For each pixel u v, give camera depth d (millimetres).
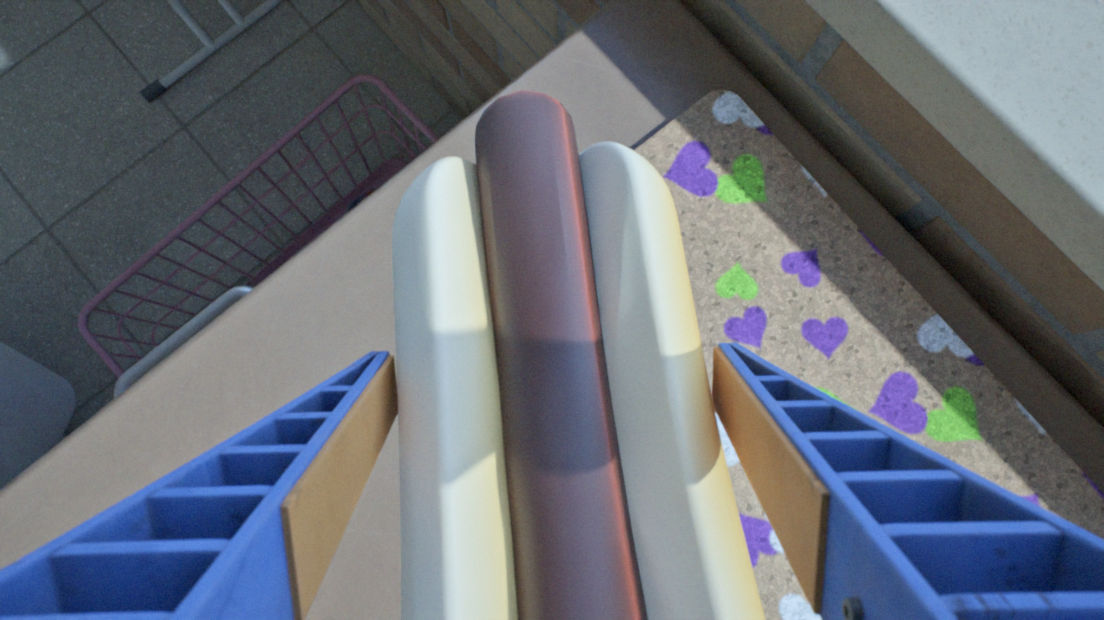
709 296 449
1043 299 437
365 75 1145
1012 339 451
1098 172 341
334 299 452
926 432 436
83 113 1408
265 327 449
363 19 1444
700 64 480
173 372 444
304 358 446
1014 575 84
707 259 453
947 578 84
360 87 1419
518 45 864
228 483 109
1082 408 444
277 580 92
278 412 123
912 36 355
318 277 455
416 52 1329
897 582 75
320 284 454
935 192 447
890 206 494
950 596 71
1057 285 419
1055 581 84
